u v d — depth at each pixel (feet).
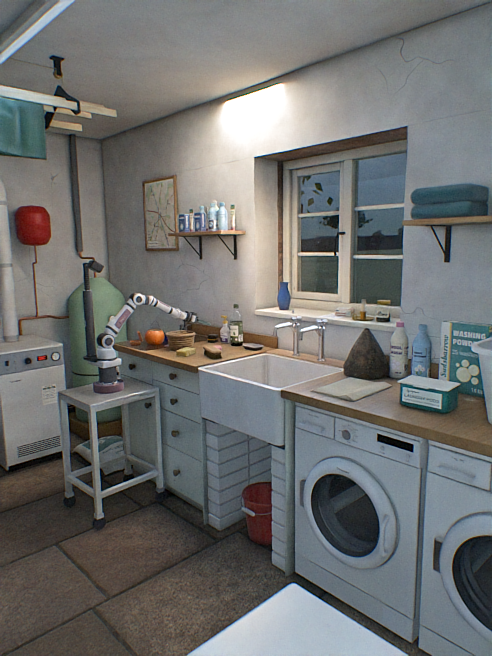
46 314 13.500
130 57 8.028
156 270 12.740
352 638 2.791
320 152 9.311
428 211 6.575
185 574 7.672
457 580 5.529
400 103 7.392
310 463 7.088
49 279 13.453
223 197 10.528
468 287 6.990
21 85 9.311
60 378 11.767
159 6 6.351
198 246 11.349
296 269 10.464
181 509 9.586
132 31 7.070
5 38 7.001
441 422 5.621
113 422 13.304
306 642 2.767
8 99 7.776
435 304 7.376
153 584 7.452
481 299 6.879
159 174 12.139
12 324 11.980
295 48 7.756
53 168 13.205
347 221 9.294
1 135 7.757
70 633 6.516
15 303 12.057
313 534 7.214
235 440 8.829
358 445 6.414
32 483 10.736
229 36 7.283
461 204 6.270
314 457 7.018
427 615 5.981
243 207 10.123
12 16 6.562
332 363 8.534
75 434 13.568
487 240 6.723
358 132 7.981
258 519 8.289
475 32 6.525
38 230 12.278
